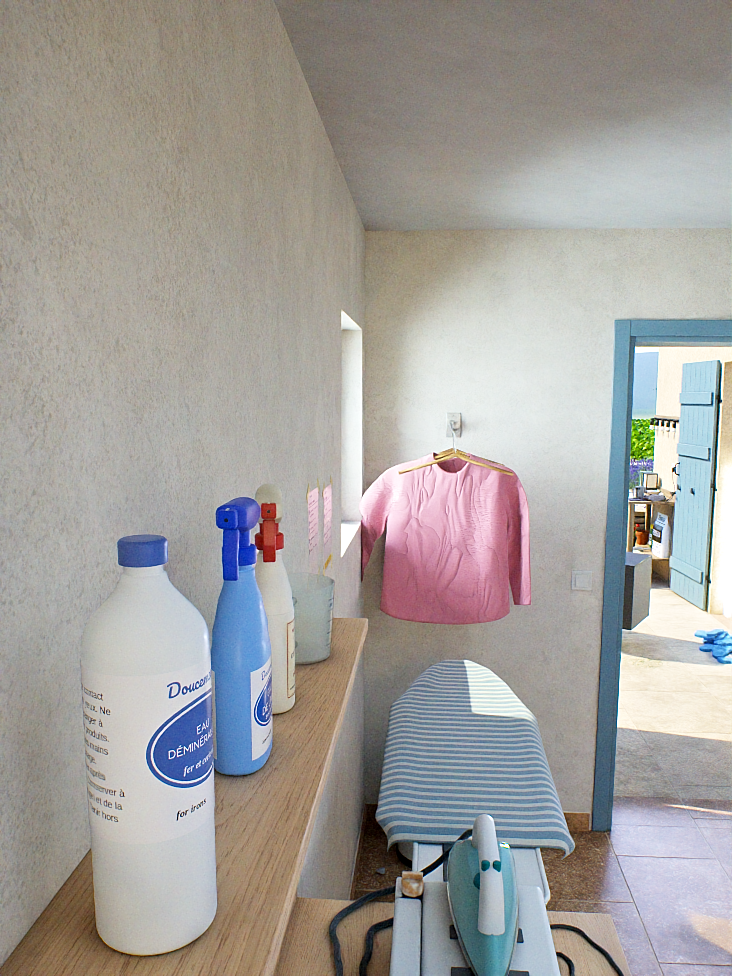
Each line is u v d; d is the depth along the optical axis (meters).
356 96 1.673
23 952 0.491
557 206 2.635
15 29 0.482
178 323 0.814
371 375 3.117
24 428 0.506
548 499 3.115
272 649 0.862
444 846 1.634
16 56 0.484
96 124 0.604
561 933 1.339
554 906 2.766
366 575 3.220
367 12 1.300
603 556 3.123
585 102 1.696
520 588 2.970
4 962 0.483
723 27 1.333
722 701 4.660
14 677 0.497
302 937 1.330
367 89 1.634
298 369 1.557
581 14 1.299
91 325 0.604
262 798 0.690
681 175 2.245
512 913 1.119
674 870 2.974
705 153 2.037
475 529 2.927
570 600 3.157
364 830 3.268
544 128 1.866
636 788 3.617
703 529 6.621
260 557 0.880
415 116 1.793
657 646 5.712
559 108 1.734
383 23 1.339
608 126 1.846
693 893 2.830
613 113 1.759
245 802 0.683
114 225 0.644
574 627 3.169
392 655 3.252
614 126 1.845
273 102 1.272
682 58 1.463
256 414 1.187
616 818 3.356
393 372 3.108
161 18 0.742
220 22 0.948
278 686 0.869
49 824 0.544
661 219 2.806
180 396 0.824
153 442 0.745
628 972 1.243
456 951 1.110
